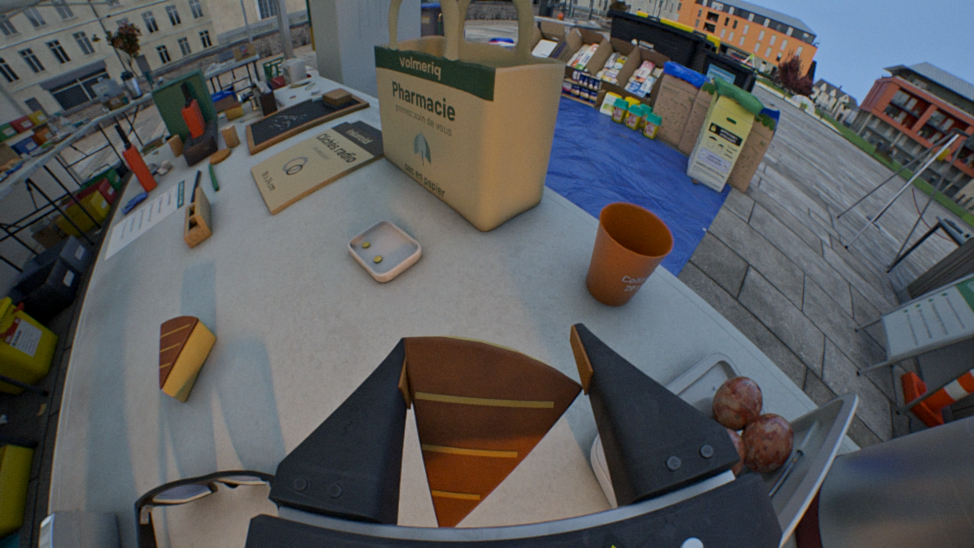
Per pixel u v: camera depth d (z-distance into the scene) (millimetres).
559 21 3002
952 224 1138
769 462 148
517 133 299
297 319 280
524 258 352
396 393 99
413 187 425
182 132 552
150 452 157
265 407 218
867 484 112
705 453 65
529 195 386
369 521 63
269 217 376
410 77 313
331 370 252
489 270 338
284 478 65
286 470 67
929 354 752
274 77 2728
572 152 2050
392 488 76
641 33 2727
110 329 223
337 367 255
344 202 399
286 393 231
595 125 2450
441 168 368
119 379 190
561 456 222
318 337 271
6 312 501
